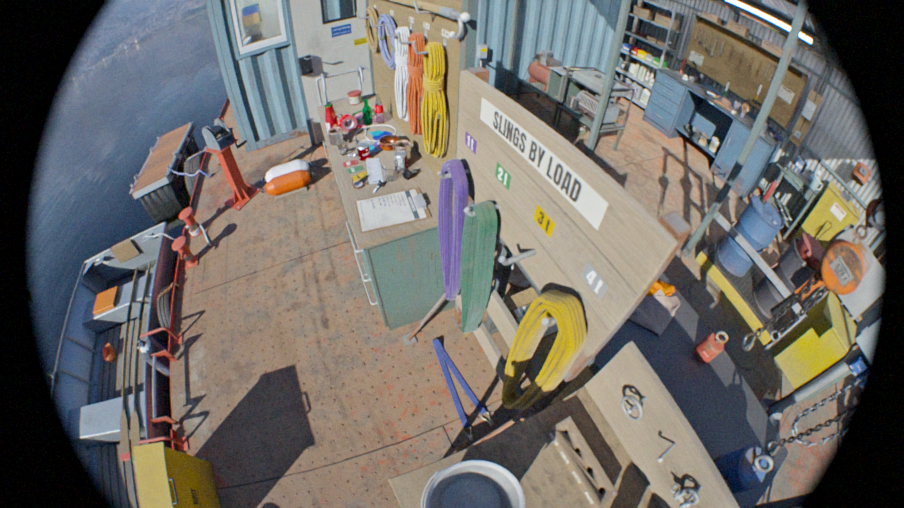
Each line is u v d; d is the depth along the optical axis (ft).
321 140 11.120
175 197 12.013
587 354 2.570
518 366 3.514
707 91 10.852
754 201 6.199
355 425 5.191
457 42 3.293
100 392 5.589
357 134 6.470
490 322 6.286
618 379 2.507
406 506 2.265
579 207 2.170
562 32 12.934
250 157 10.791
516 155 2.701
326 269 7.467
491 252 3.480
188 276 7.057
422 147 5.653
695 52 11.166
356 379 5.783
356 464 4.712
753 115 9.756
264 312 6.589
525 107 13.697
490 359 5.073
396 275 5.357
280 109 10.539
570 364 2.536
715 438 2.595
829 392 4.660
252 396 5.295
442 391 5.727
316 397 5.467
